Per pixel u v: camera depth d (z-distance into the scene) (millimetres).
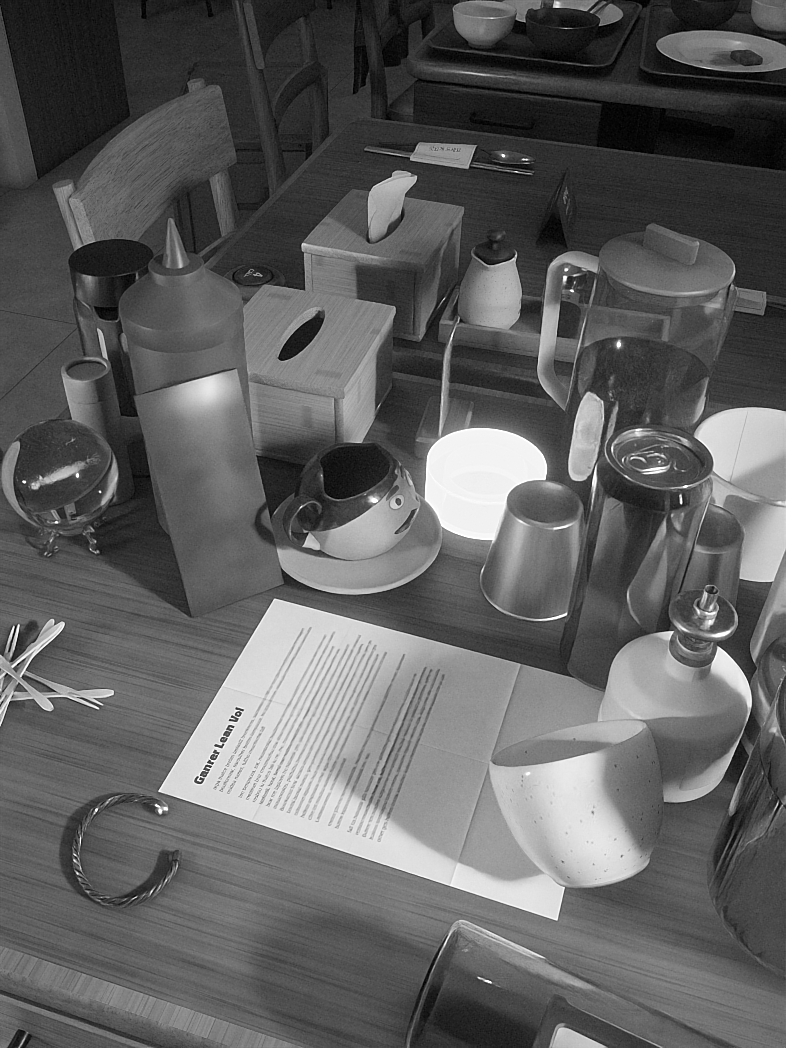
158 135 1259
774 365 953
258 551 699
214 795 584
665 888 546
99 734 616
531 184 1266
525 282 1069
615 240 706
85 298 704
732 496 688
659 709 546
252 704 635
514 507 666
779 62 1599
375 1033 486
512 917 532
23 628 681
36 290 2523
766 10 1717
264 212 1188
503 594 695
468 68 1616
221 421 660
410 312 954
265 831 568
